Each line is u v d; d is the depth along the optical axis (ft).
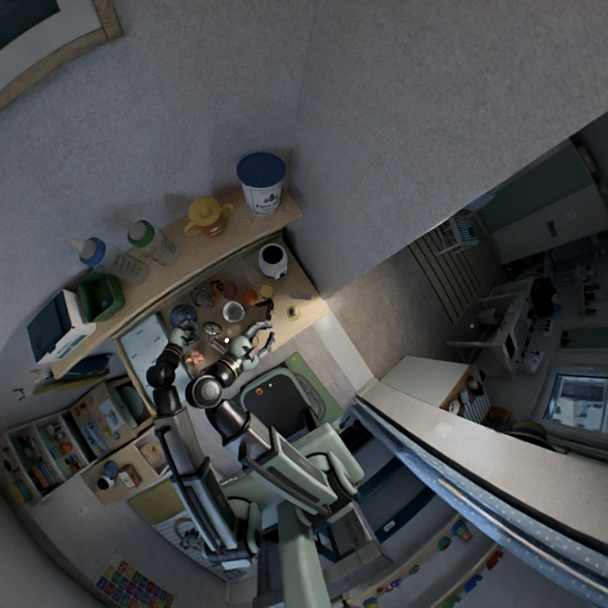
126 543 1.436
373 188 0.981
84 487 1.627
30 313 0.633
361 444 4.635
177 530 2.422
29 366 0.819
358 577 0.732
